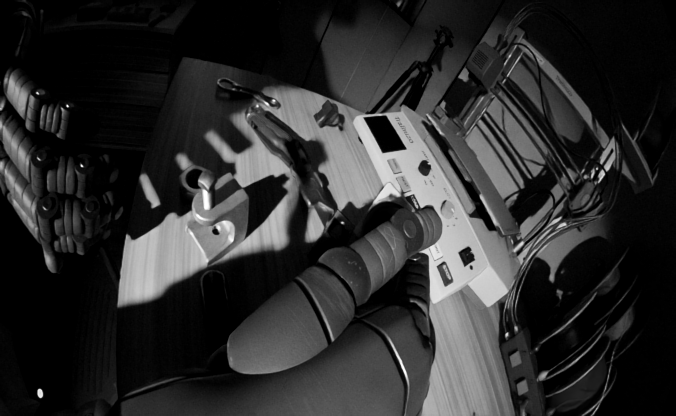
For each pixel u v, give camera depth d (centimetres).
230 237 16.7
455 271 25.2
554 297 40.9
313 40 133.9
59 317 25.8
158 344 10.6
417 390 5.3
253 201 21.1
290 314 5.5
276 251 19.5
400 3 144.1
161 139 18.8
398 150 35.4
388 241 8.2
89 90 47.0
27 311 14.1
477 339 26.9
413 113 46.9
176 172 18.0
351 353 5.0
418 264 9.9
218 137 23.2
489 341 28.2
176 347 11.3
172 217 15.8
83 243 7.7
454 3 107.5
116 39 45.5
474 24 97.4
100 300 37.4
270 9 94.5
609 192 25.3
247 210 16.4
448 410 17.9
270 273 18.0
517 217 55.7
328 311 5.8
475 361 24.0
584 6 21.7
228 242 16.5
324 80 158.0
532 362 22.0
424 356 5.5
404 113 41.6
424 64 100.0
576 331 18.6
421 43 135.1
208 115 24.2
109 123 63.1
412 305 7.0
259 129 26.3
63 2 24.9
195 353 11.8
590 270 30.4
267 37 103.5
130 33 47.5
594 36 21.9
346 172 32.0
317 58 144.0
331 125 37.9
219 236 16.9
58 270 6.7
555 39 36.8
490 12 86.4
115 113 62.3
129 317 10.2
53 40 25.9
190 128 21.7
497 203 36.5
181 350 11.4
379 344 5.3
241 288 16.1
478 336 27.4
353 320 6.2
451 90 78.9
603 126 25.8
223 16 103.6
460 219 29.4
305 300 5.9
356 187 31.2
